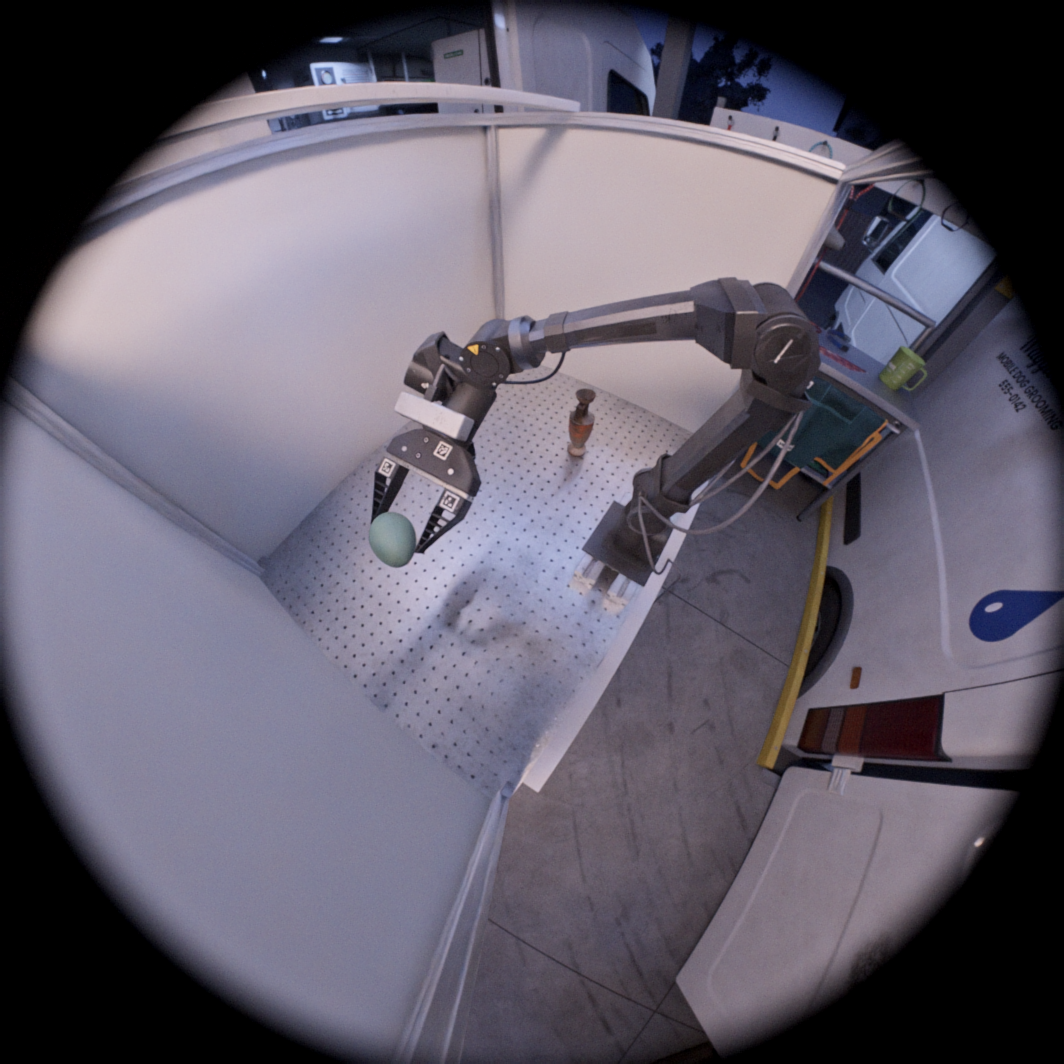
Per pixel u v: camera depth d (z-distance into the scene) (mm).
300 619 548
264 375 422
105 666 114
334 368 529
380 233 430
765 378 223
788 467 1729
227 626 296
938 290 1072
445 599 576
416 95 198
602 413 804
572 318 267
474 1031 571
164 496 364
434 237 517
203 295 282
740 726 1088
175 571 280
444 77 870
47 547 123
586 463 723
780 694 1135
